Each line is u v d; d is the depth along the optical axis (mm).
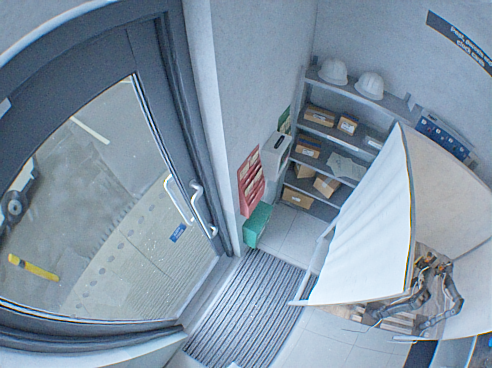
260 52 575
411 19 526
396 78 937
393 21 634
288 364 1233
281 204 2356
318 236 2075
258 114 805
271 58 669
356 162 1616
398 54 795
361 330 1342
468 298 496
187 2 295
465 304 497
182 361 1256
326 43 1075
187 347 1362
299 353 1299
